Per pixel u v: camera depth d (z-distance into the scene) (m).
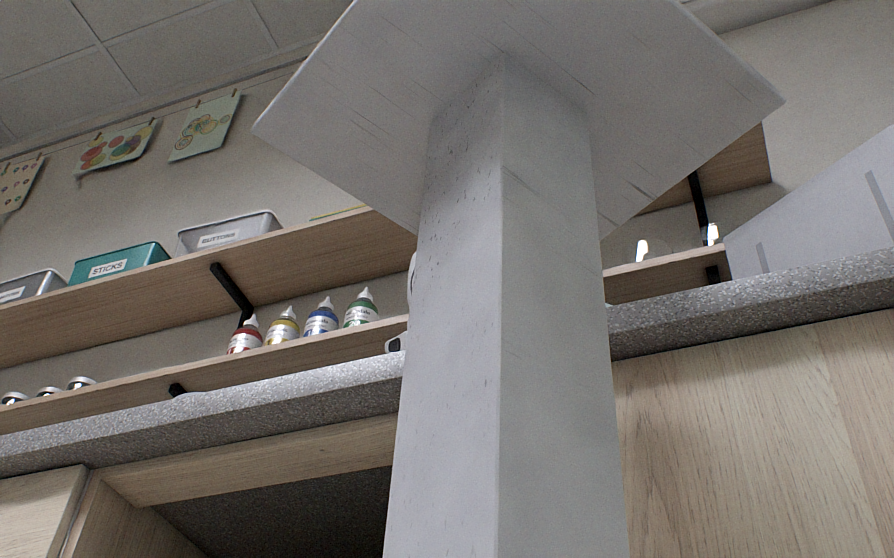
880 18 2.070
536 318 0.562
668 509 0.829
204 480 1.176
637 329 0.937
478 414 0.503
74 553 1.118
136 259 2.253
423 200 0.727
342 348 1.749
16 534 1.149
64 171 3.222
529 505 0.464
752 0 2.194
